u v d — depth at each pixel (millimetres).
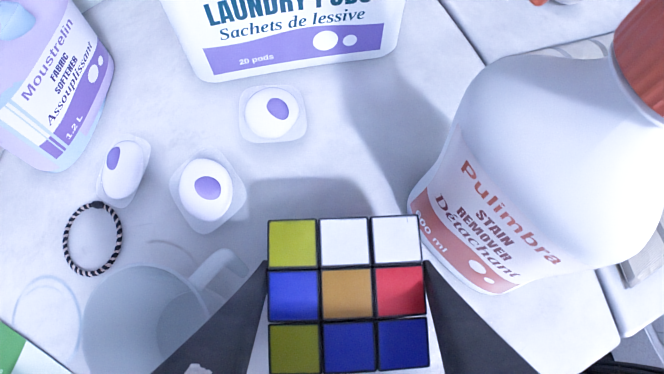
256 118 254
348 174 263
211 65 264
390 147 269
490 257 178
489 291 215
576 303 228
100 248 246
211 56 255
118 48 309
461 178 154
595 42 286
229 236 249
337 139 272
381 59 296
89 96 261
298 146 270
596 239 107
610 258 110
